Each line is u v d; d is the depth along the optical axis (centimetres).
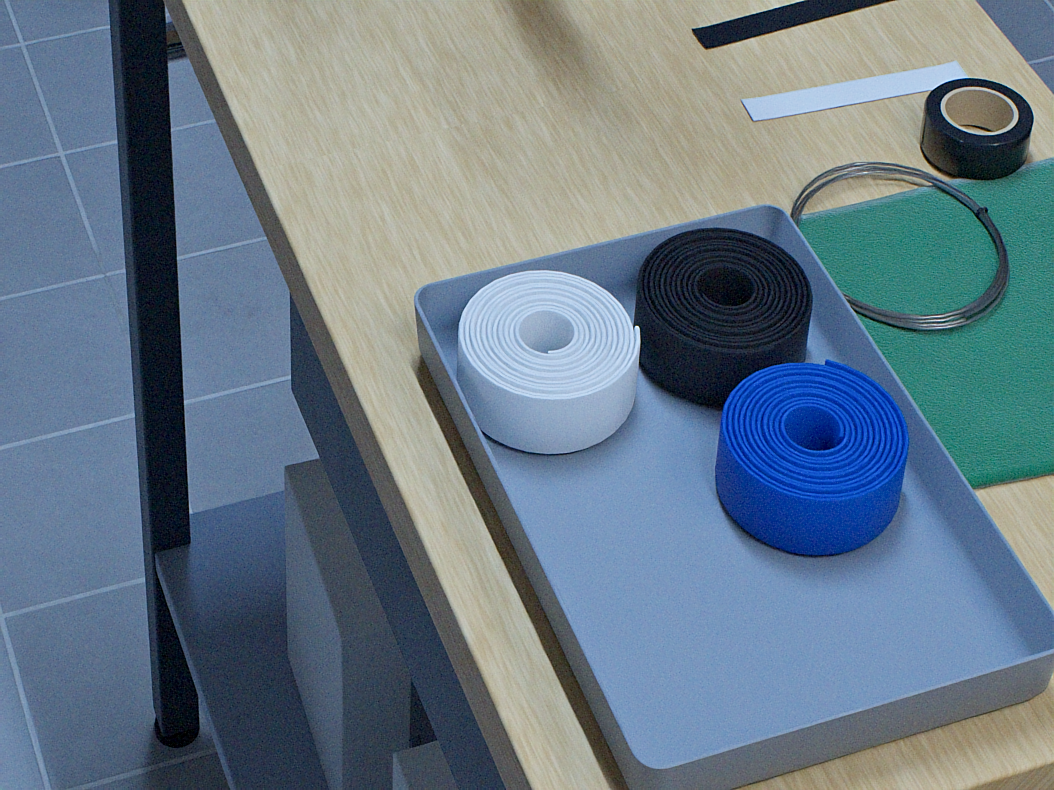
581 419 114.3
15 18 291.3
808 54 138.5
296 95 135.4
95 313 255.1
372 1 141.7
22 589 228.3
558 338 118.3
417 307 118.4
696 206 129.0
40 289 257.6
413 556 114.3
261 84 136.1
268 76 136.6
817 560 111.2
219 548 202.0
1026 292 124.2
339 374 121.7
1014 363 120.5
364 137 132.9
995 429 117.1
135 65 174.1
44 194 268.5
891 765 103.4
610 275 122.9
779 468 110.4
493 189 129.9
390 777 180.5
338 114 134.3
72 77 283.3
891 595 109.8
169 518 200.0
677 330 116.9
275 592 198.7
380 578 130.4
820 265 120.8
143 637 224.4
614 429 116.1
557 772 103.0
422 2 141.7
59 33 289.3
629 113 134.5
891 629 108.4
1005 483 115.0
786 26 140.2
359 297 123.8
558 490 114.2
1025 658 103.3
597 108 134.8
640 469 115.2
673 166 131.3
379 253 126.2
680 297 118.5
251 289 257.9
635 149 132.3
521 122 133.9
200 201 267.9
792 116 134.5
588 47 138.8
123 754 215.0
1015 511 113.8
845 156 132.1
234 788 185.2
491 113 134.4
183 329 253.5
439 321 120.8
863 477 110.1
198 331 253.3
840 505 109.2
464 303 120.7
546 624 108.7
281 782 185.4
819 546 110.6
